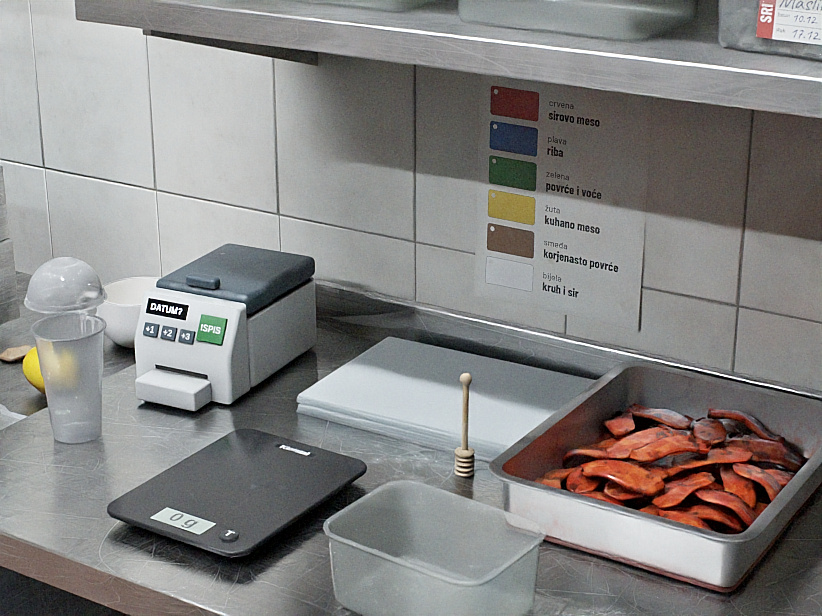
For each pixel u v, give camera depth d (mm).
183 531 1449
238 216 2010
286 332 1831
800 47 1271
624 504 1478
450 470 1603
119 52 2034
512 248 1796
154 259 2116
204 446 1657
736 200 1631
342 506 1531
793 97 1226
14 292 2014
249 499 1507
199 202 2039
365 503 1537
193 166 2025
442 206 1833
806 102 1222
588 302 1764
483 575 1409
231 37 1511
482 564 1427
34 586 1803
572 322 1786
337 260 1944
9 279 2002
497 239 1804
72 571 1445
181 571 1417
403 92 1814
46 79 2121
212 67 1957
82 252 2187
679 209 1669
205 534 1444
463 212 1820
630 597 1373
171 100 2011
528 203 1767
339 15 1464
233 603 1366
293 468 1568
